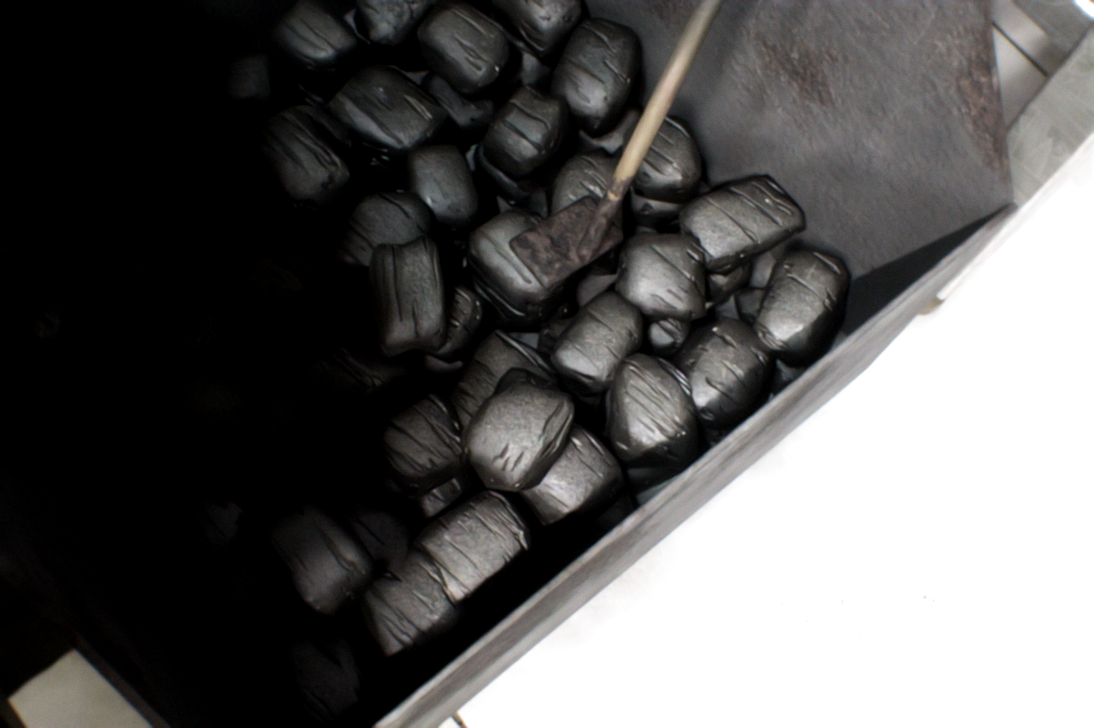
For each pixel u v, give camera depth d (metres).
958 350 0.811
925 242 0.638
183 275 0.687
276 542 0.573
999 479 0.783
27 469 0.530
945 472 0.782
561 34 0.742
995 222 0.563
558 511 0.647
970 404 0.799
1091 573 0.767
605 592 0.742
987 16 0.508
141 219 0.668
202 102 0.713
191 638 0.657
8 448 0.521
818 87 0.631
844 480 0.776
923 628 0.748
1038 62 0.891
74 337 0.666
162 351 0.646
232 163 0.694
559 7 0.733
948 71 0.544
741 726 0.721
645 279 0.683
